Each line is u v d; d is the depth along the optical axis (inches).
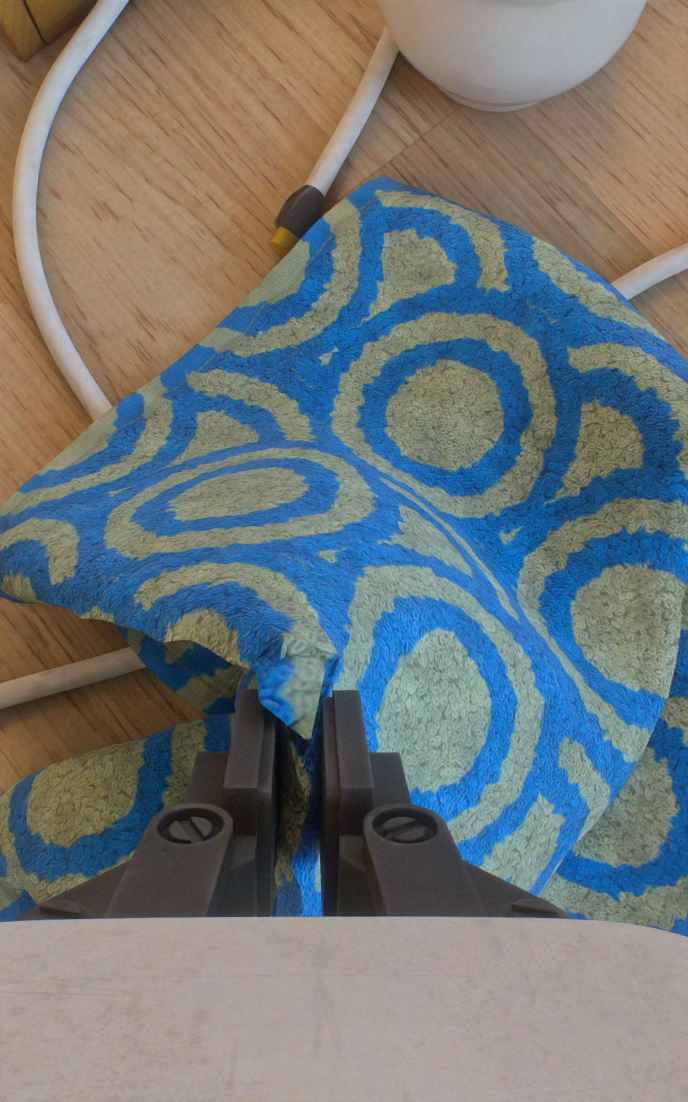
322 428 11.05
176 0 12.83
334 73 12.52
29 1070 2.82
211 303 11.97
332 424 11.14
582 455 10.12
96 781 9.38
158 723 11.00
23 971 3.34
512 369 10.64
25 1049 2.92
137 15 12.81
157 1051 2.89
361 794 5.16
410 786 7.76
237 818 5.17
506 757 8.42
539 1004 3.19
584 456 10.10
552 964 3.44
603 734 9.10
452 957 3.46
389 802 5.61
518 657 8.63
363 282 11.35
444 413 10.86
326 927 3.67
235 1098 2.70
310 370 11.40
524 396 10.57
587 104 12.28
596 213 11.98
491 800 8.41
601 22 10.38
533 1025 3.07
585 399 10.14
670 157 12.09
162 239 12.16
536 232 11.97
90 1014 3.08
